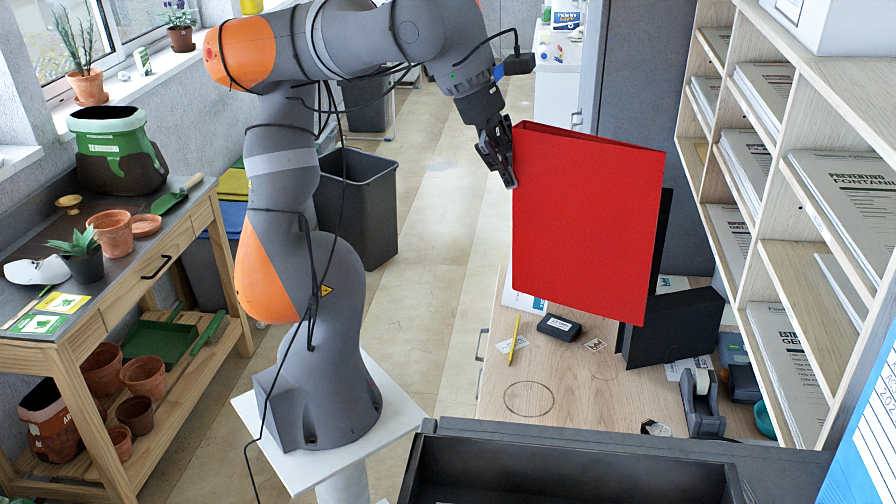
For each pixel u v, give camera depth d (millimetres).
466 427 639
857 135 775
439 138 4658
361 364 1403
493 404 1296
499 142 1070
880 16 723
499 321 1516
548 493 565
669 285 1617
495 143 1069
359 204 3024
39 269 1782
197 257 2801
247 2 3547
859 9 723
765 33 874
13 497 2013
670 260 1661
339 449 1380
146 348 2470
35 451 1994
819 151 786
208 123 3143
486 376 1364
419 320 2918
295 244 1220
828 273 777
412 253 3386
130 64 2821
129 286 1910
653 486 541
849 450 442
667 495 544
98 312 1782
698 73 1375
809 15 779
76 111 2166
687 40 1373
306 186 1221
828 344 686
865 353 566
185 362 2404
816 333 702
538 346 1439
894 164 530
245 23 1110
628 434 627
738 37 1034
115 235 1856
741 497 489
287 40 1090
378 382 1547
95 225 1897
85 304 1713
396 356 2720
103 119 2228
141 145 2166
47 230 2042
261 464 2266
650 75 1423
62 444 1979
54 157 2175
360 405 1396
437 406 2477
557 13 3464
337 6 1042
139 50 2653
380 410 1460
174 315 2558
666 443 617
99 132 2101
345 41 1032
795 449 607
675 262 1662
